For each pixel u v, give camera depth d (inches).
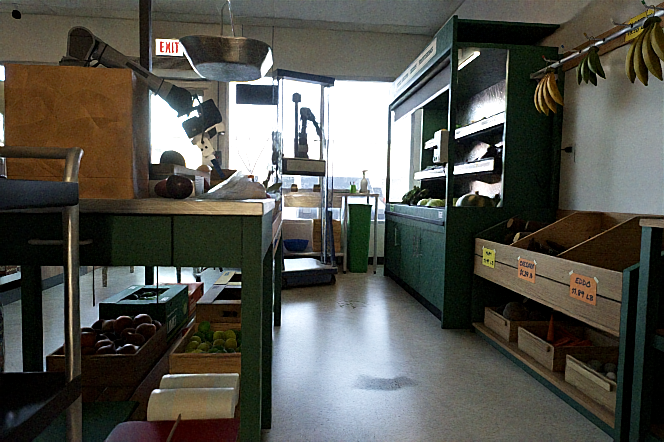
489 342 97.75
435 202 135.74
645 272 54.28
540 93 93.04
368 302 133.84
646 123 79.82
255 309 37.82
